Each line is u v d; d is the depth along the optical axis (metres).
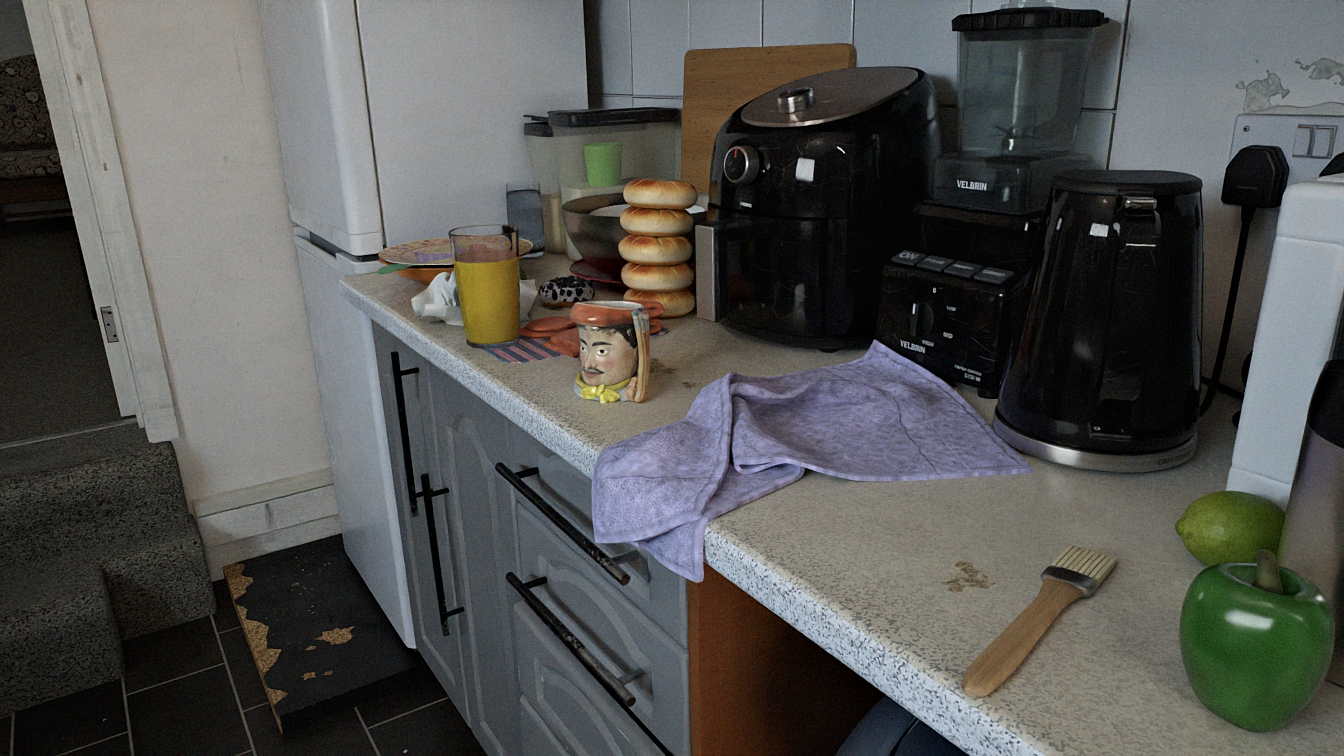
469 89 1.732
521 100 1.793
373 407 1.812
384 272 1.413
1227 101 0.913
